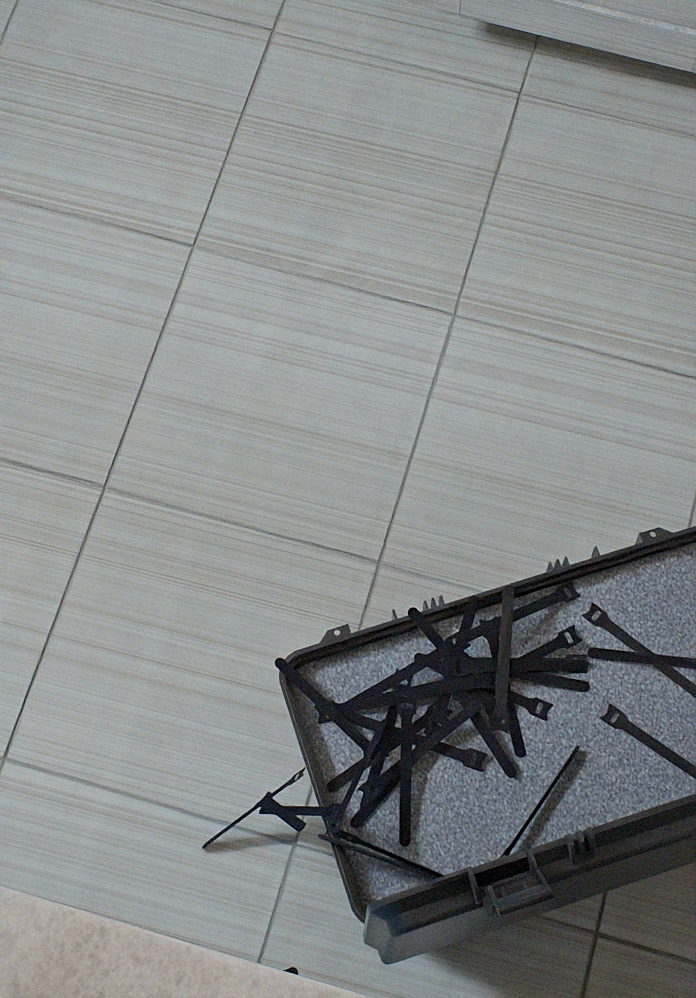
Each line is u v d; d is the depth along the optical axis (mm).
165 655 1895
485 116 2155
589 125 2152
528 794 1712
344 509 1960
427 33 2200
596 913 1797
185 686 1883
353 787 1665
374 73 2178
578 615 1781
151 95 2163
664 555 1806
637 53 2081
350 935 1787
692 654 1767
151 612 1913
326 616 1913
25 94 2162
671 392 2018
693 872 1813
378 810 1705
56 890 1801
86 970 901
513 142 2142
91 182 2116
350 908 1797
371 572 1933
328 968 1774
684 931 1791
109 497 1963
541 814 1705
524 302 2060
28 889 1801
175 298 2060
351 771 1717
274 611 1915
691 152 2139
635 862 1447
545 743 1731
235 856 1816
